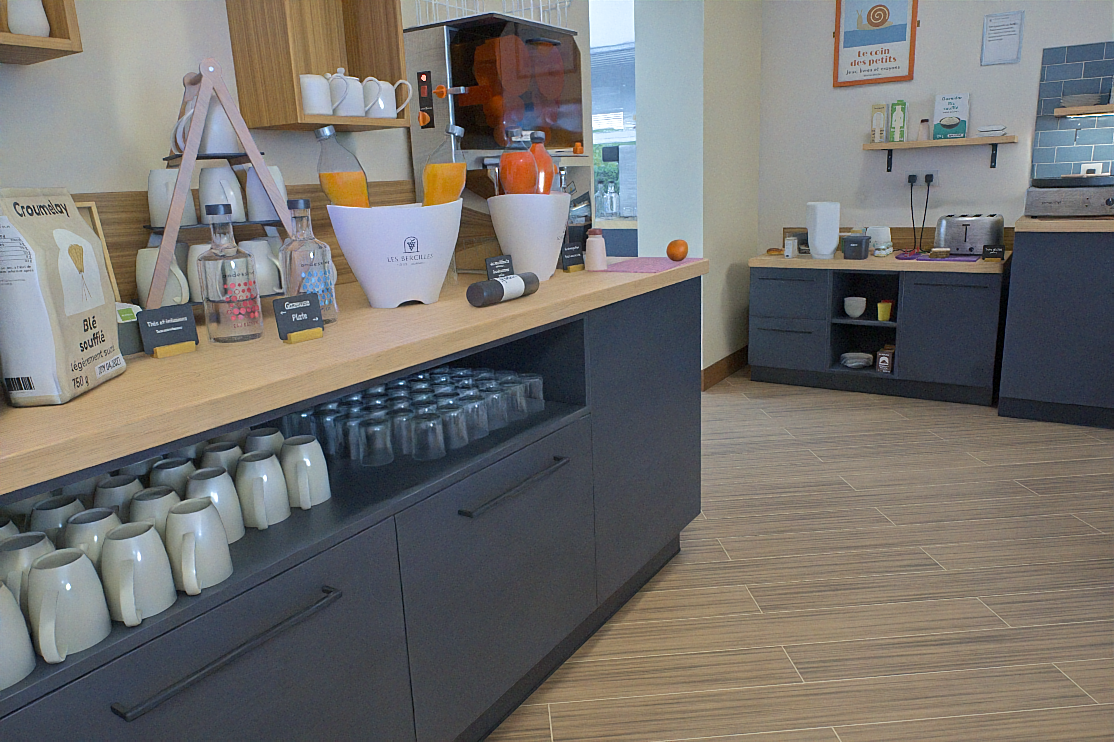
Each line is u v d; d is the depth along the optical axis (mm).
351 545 1262
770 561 2425
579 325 1801
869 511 2741
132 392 1054
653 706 1791
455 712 1534
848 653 1953
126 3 1596
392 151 2241
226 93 1464
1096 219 3296
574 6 2929
